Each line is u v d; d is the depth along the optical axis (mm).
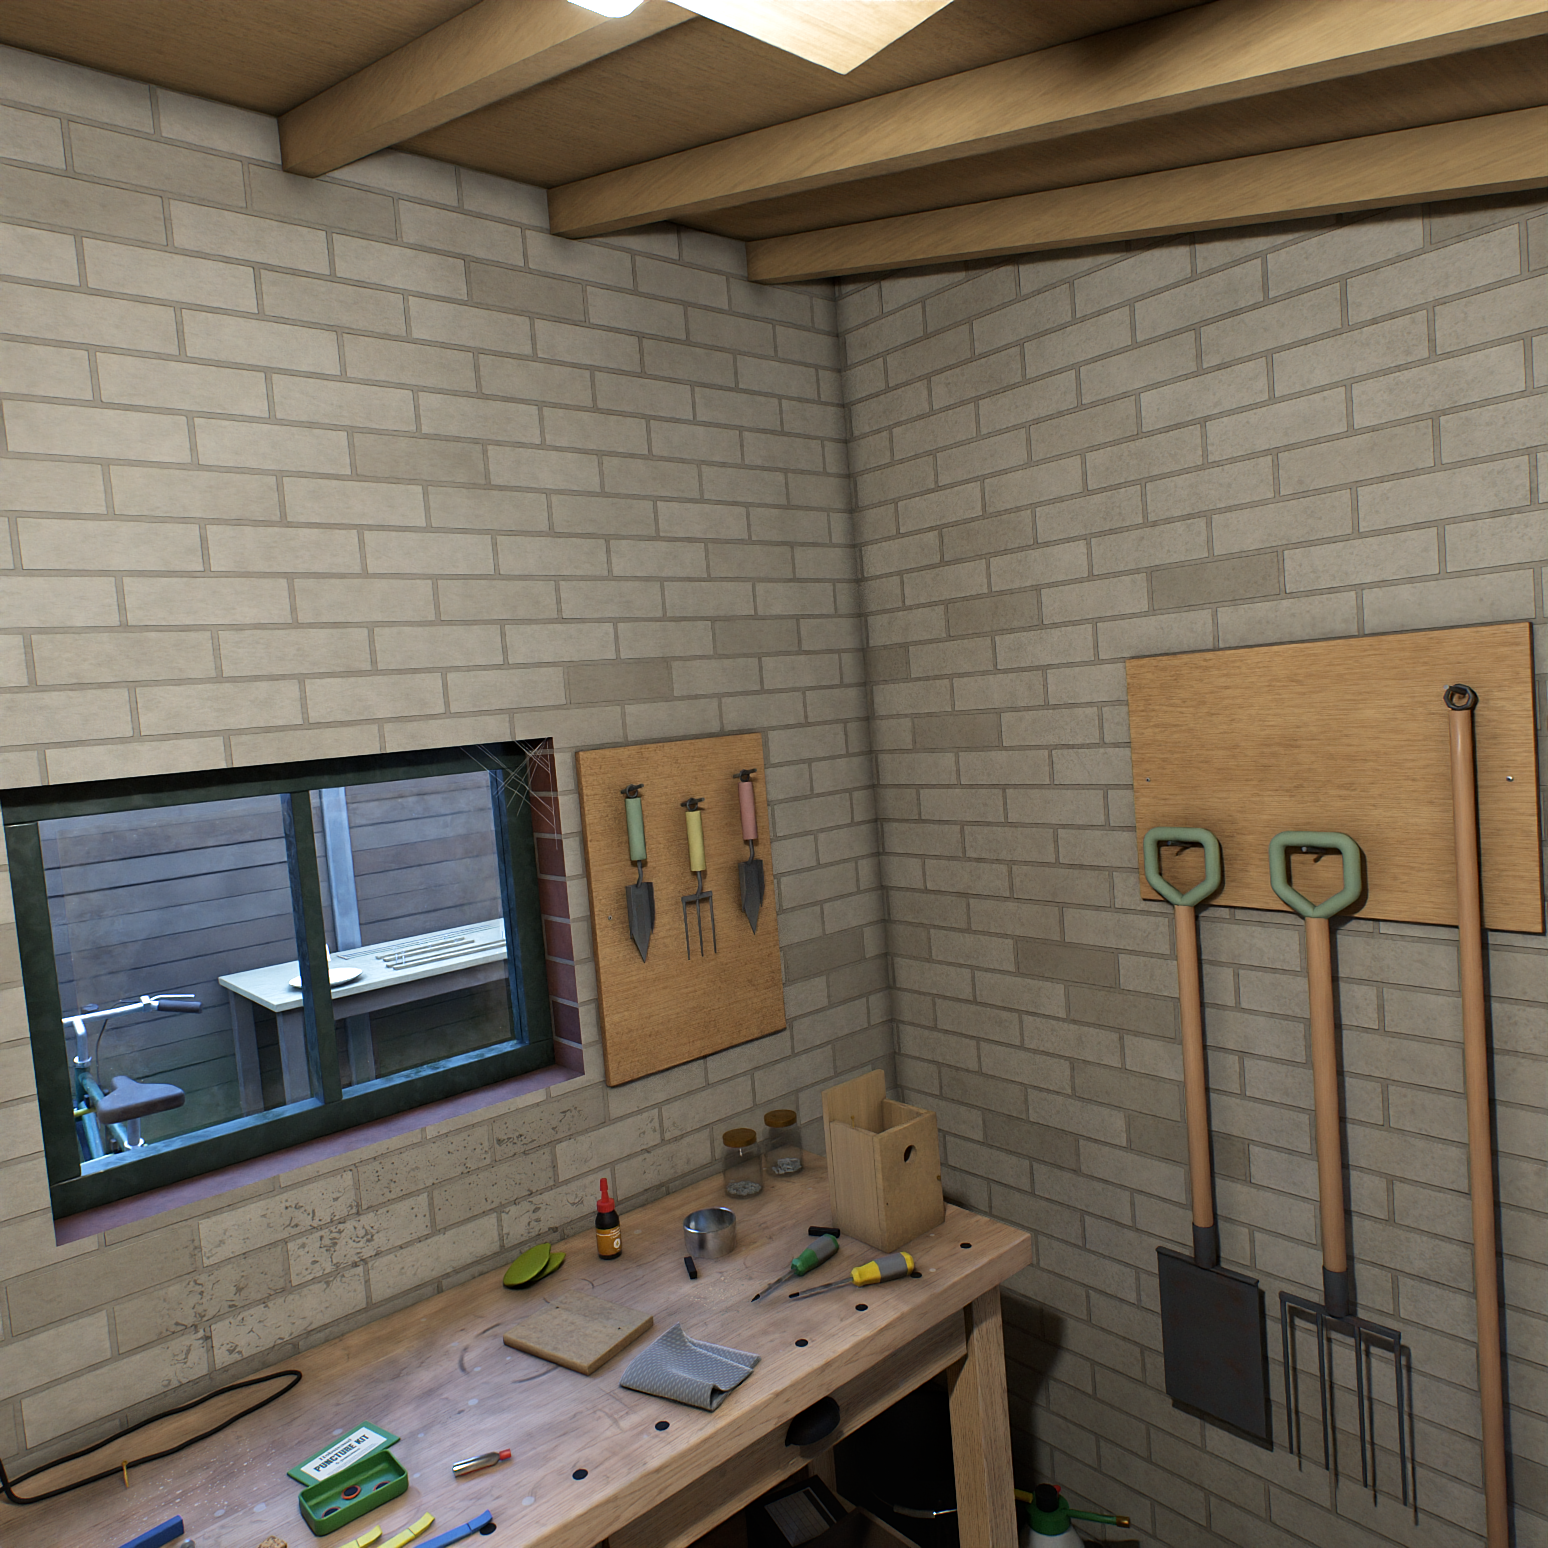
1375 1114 1711
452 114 1319
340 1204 1688
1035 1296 2253
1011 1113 2252
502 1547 1221
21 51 1437
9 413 1425
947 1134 2391
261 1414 1501
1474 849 1532
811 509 2336
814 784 2334
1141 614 1922
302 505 1661
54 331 1458
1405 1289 1704
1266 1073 1836
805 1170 2132
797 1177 2104
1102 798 2017
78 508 1474
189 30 1326
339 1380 1565
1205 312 1783
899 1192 1808
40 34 1379
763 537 2249
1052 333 1997
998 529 2129
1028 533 2079
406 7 1208
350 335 1710
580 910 1965
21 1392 1424
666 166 1678
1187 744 1863
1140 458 1893
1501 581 1513
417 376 1779
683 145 1623
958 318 2149
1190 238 1789
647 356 2069
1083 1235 2148
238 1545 1259
